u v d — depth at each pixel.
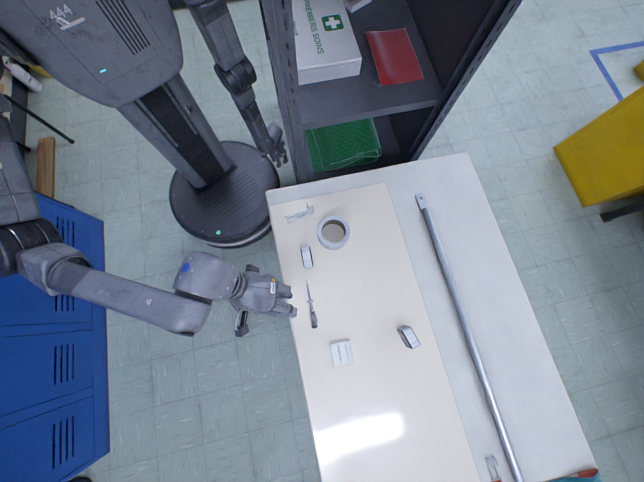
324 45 0.825
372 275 0.887
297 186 0.966
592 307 1.611
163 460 1.367
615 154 1.540
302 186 0.967
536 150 1.880
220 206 1.444
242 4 2.168
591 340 1.563
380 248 0.911
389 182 0.978
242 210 1.443
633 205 1.584
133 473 1.351
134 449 1.377
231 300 0.543
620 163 1.526
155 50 0.630
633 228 1.747
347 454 0.757
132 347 1.499
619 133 1.501
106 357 1.474
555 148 1.871
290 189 0.963
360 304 0.863
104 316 1.522
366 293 0.872
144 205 1.714
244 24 2.115
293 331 0.841
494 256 0.916
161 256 1.633
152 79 0.673
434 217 0.947
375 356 0.824
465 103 1.969
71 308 1.328
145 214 1.699
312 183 0.971
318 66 0.810
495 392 0.808
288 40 0.523
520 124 1.932
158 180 1.760
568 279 1.651
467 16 0.706
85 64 0.565
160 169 1.780
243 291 0.540
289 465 1.374
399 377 0.810
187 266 0.459
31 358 1.101
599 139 1.601
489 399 0.787
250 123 1.124
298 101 0.679
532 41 2.135
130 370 1.470
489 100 1.980
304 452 1.390
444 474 0.750
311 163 1.259
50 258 0.519
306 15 0.855
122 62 0.602
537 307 1.604
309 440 1.404
